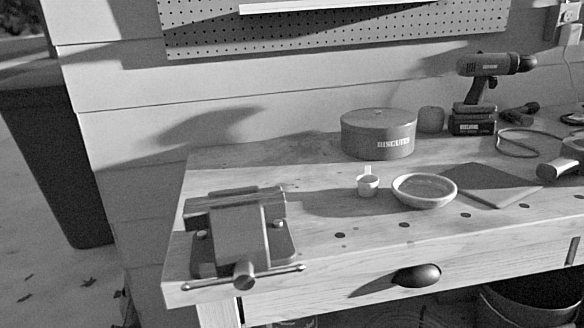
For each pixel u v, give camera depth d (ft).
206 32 3.252
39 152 6.440
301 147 3.520
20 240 7.939
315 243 2.096
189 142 3.688
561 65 4.118
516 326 3.445
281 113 3.749
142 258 4.095
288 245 2.014
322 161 3.176
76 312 5.876
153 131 3.588
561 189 2.477
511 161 2.932
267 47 3.392
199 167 3.228
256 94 3.618
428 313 4.066
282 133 3.826
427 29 3.593
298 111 3.773
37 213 9.015
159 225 3.991
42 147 6.416
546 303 3.917
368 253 2.014
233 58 3.461
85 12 3.104
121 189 3.757
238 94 3.586
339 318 4.376
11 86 5.905
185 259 2.037
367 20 3.459
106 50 3.251
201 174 3.086
